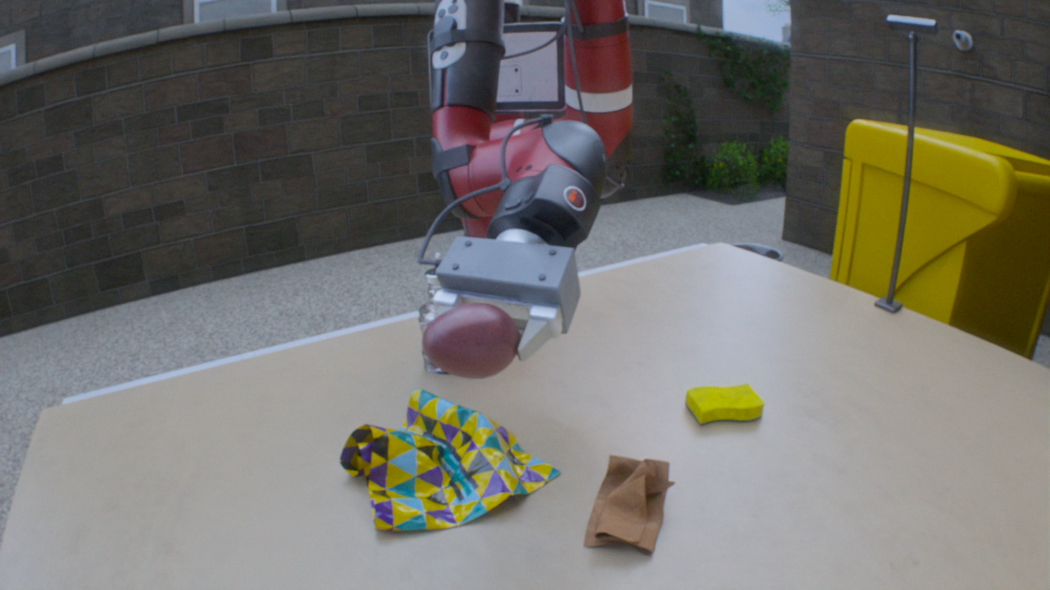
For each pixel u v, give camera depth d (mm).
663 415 821
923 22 873
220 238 4166
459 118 642
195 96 3702
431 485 679
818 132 4275
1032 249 1254
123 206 3625
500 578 544
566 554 574
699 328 1096
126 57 3270
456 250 493
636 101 5997
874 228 1520
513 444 750
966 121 3033
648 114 6142
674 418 811
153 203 3765
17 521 513
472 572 552
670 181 6628
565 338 1076
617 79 806
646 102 6076
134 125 3489
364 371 971
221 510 619
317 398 886
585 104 835
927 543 497
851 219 1613
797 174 4583
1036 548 420
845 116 3994
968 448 640
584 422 815
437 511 634
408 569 554
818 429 749
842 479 638
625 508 619
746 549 554
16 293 3217
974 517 510
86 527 542
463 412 745
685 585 517
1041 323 1375
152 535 556
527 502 658
